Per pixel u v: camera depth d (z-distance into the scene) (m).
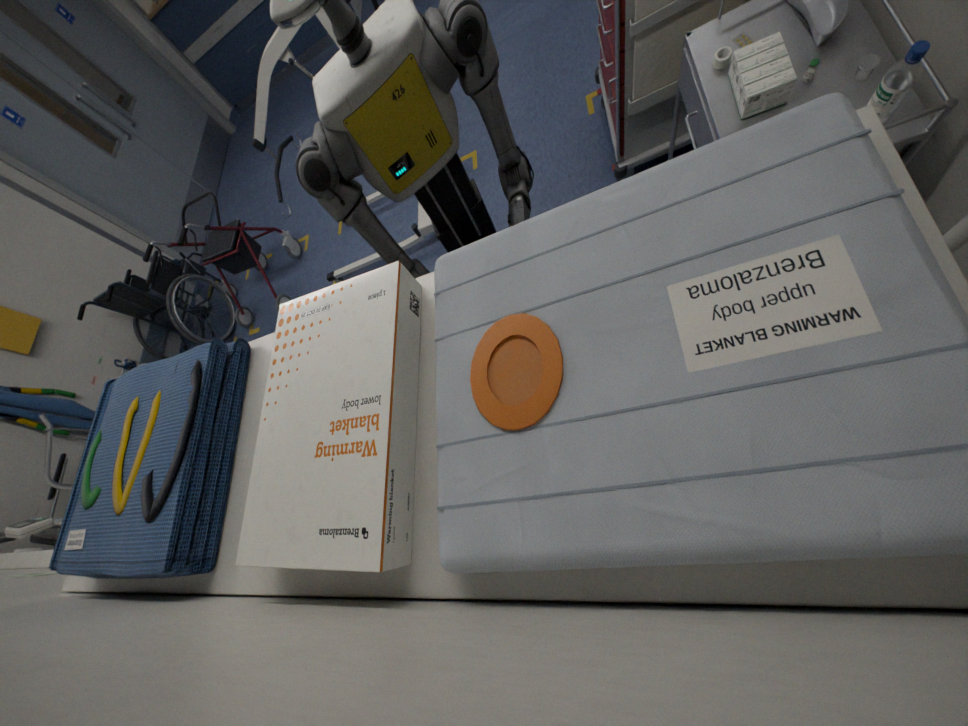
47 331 2.776
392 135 0.847
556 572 0.276
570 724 0.116
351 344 0.369
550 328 0.292
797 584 0.218
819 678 0.134
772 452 0.212
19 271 2.684
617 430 0.251
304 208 3.533
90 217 3.228
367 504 0.308
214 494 0.446
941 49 0.877
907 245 0.211
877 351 0.204
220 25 3.999
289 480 0.355
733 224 0.255
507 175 1.069
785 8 1.075
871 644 0.160
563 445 0.264
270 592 0.391
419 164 0.928
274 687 0.161
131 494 0.457
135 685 0.175
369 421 0.332
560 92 2.513
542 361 0.286
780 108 1.003
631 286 0.275
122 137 3.618
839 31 0.991
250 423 0.483
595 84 2.400
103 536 0.469
